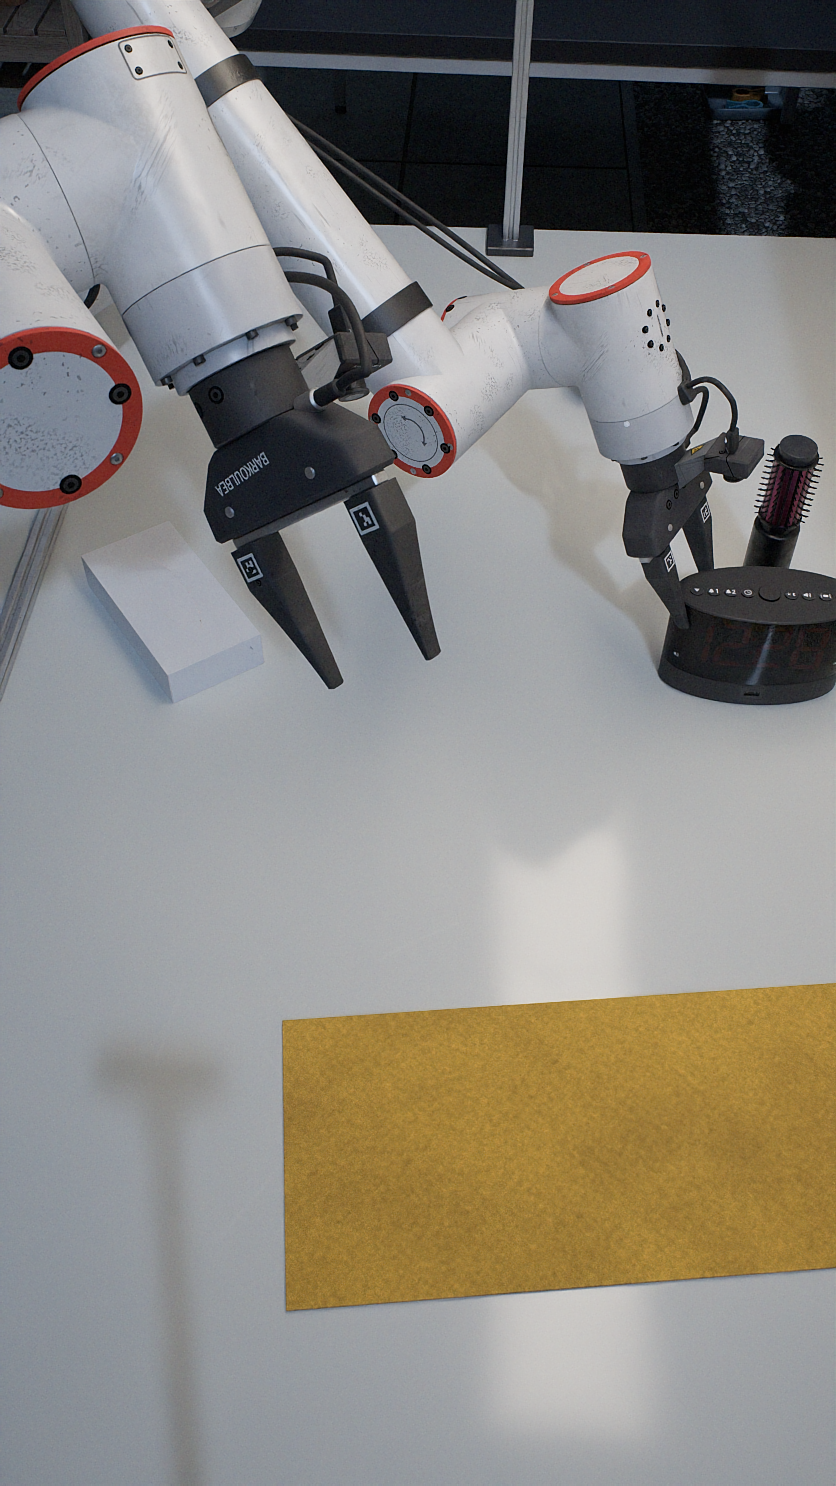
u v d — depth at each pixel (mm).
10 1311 864
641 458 1050
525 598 1294
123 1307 865
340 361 671
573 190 3496
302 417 615
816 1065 973
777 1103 954
